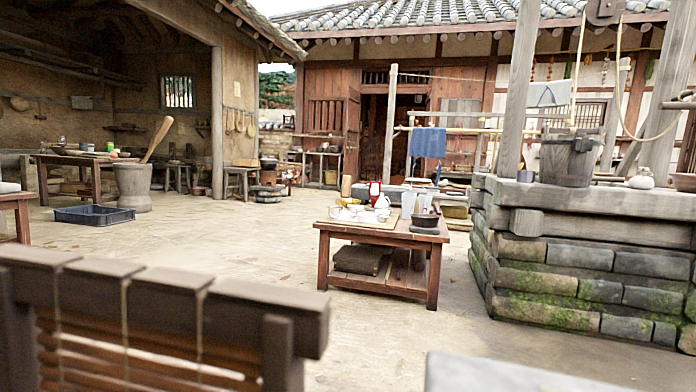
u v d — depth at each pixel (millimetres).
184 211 3824
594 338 1516
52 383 569
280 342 408
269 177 4627
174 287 451
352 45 6717
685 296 1410
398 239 1686
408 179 4491
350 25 5719
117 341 515
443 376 446
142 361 510
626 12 4505
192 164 5816
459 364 482
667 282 1422
